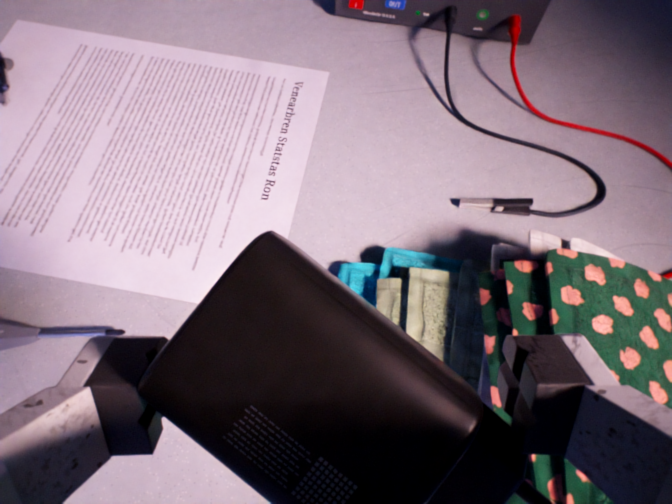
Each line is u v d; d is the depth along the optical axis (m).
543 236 0.297
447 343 0.277
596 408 0.086
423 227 0.341
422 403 0.084
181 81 0.392
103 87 0.385
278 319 0.085
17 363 0.288
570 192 0.360
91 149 0.358
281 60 0.408
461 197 0.354
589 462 0.090
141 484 0.262
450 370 0.093
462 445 0.084
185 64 0.400
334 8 0.426
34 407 0.083
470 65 0.415
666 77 0.419
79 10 0.424
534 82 0.409
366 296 0.305
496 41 0.430
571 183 0.364
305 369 0.084
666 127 0.393
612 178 0.368
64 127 0.366
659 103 0.405
